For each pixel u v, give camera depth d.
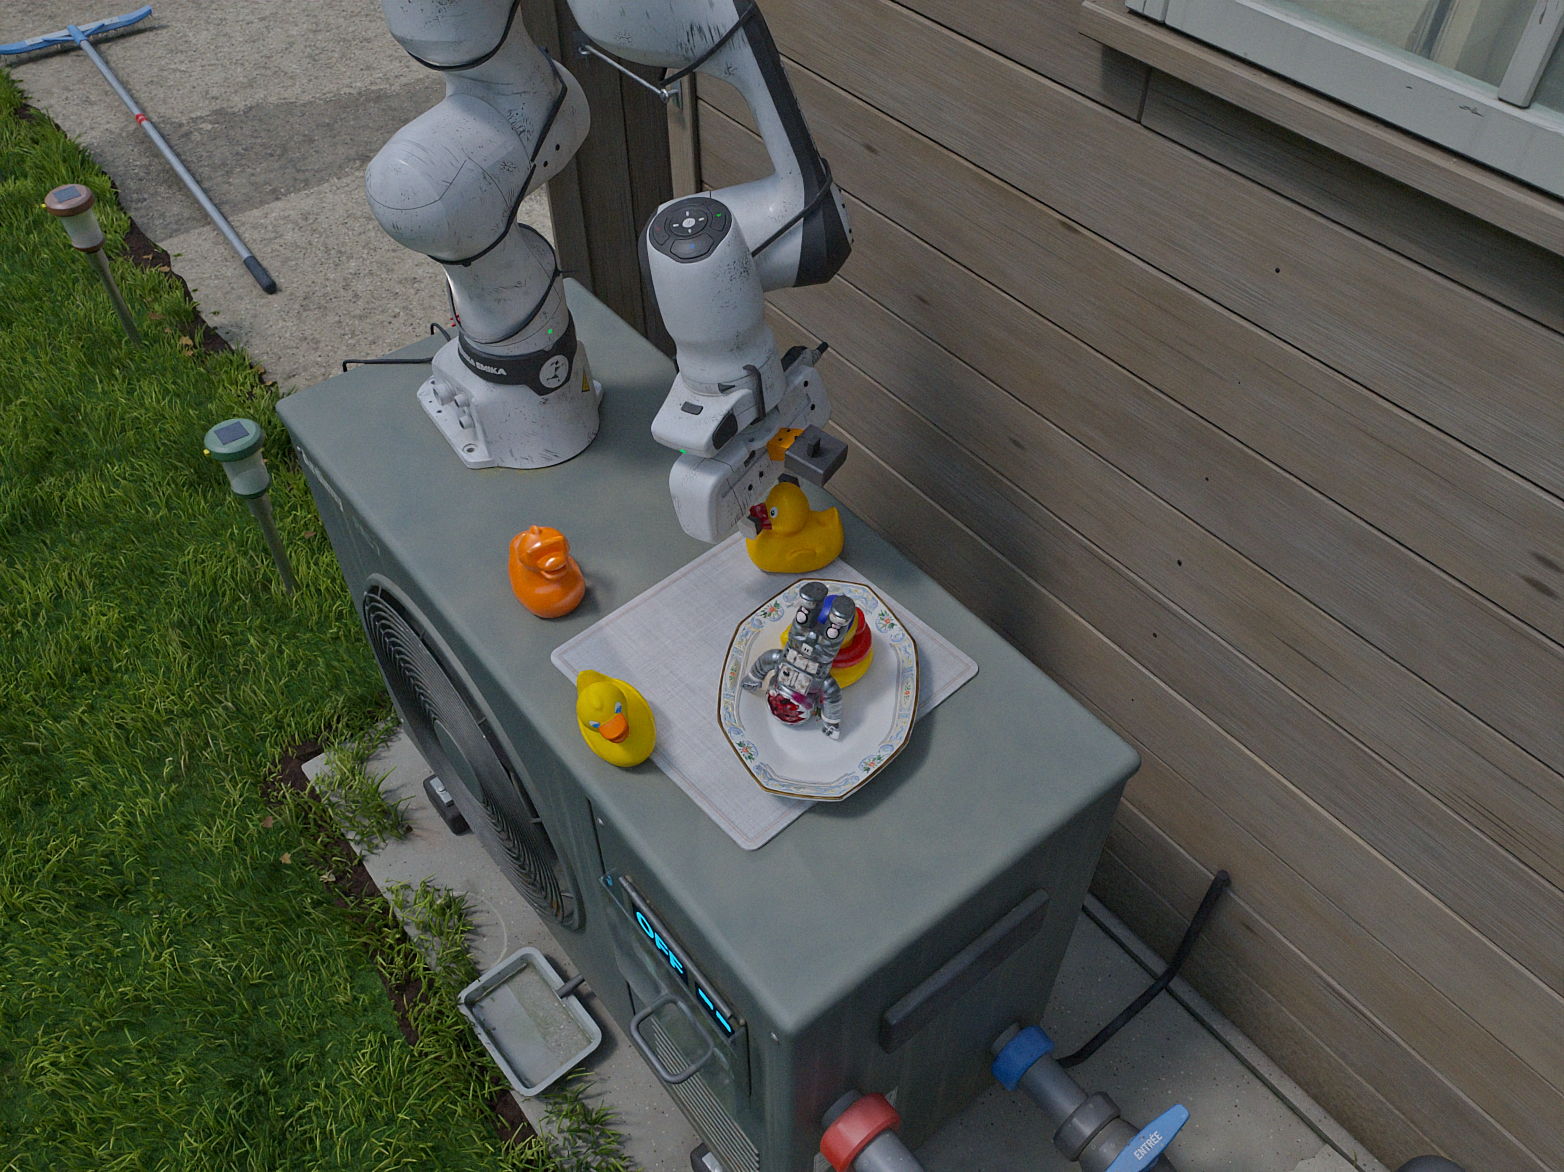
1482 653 1.086
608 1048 1.677
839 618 1.042
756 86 1.007
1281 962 1.527
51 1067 1.638
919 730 1.141
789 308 1.718
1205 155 1.072
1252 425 1.169
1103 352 1.279
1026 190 1.258
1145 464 1.307
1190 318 1.168
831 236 1.081
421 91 3.486
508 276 1.207
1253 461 1.189
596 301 1.586
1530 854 1.149
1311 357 1.087
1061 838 1.125
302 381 2.636
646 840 1.066
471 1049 1.658
